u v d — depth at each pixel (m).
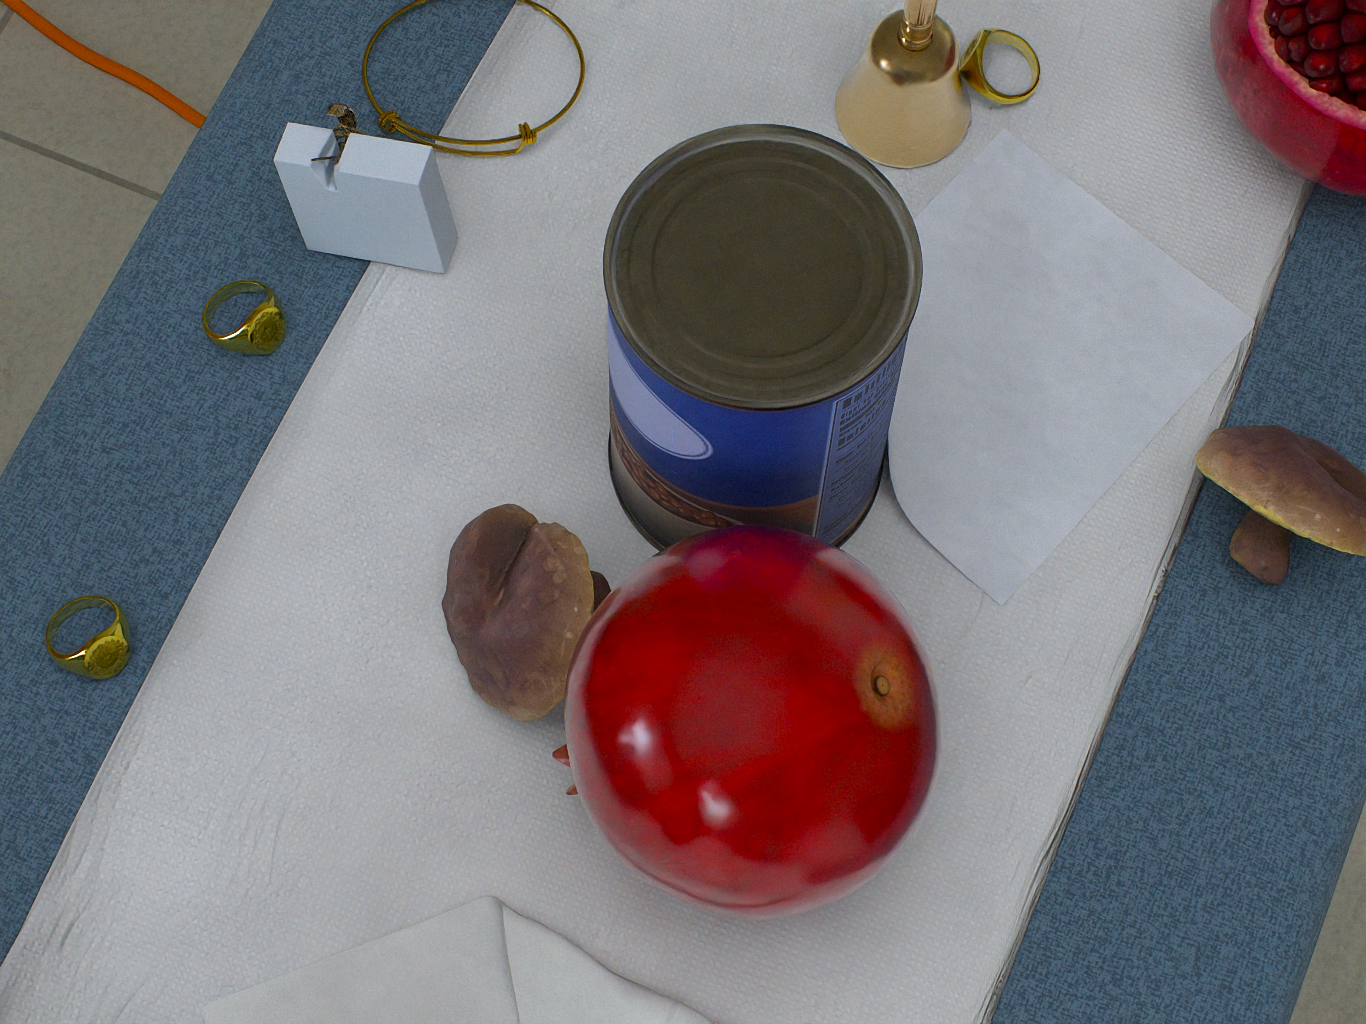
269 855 0.698
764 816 0.622
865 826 0.634
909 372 0.754
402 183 0.722
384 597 0.725
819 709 0.623
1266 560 0.719
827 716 0.624
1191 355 0.758
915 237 0.642
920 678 0.648
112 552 0.733
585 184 0.774
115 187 1.772
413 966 0.687
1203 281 0.767
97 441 0.745
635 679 0.629
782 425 0.637
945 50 0.750
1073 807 0.709
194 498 0.739
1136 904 0.700
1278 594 0.734
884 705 0.636
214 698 0.714
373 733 0.711
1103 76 0.791
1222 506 0.743
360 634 0.721
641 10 0.797
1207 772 0.714
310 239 0.762
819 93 0.788
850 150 0.651
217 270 0.766
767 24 0.796
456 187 0.774
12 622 0.725
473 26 0.798
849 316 0.637
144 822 0.701
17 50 1.811
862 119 0.772
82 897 0.693
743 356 0.632
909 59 0.748
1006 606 0.729
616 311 0.634
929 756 0.648
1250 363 0.760
